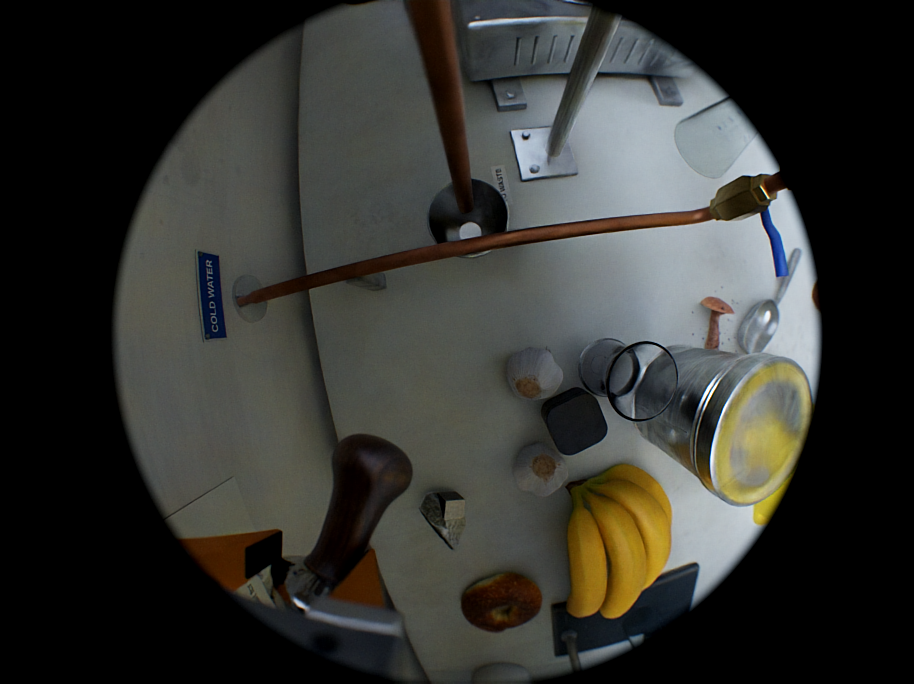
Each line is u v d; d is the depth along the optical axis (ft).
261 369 0.785
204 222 0.606
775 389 0.500
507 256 0.958
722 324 0.920
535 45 0.724
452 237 0.895
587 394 0.834
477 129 0.944
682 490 0.952
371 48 0.949
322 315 1.002
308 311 1.100
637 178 0.918
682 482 0.951
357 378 1.004
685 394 0.667
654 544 0.743
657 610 0.935
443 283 0.973
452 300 0.974
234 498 0.564
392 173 0.968
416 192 0.966
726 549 0.947
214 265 0.636
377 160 0.969
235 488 0.577
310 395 1.018
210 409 0.571
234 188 0.720
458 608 1.026
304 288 0.749
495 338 0.971
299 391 0.956
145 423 0.393
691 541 0.957
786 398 0.498
